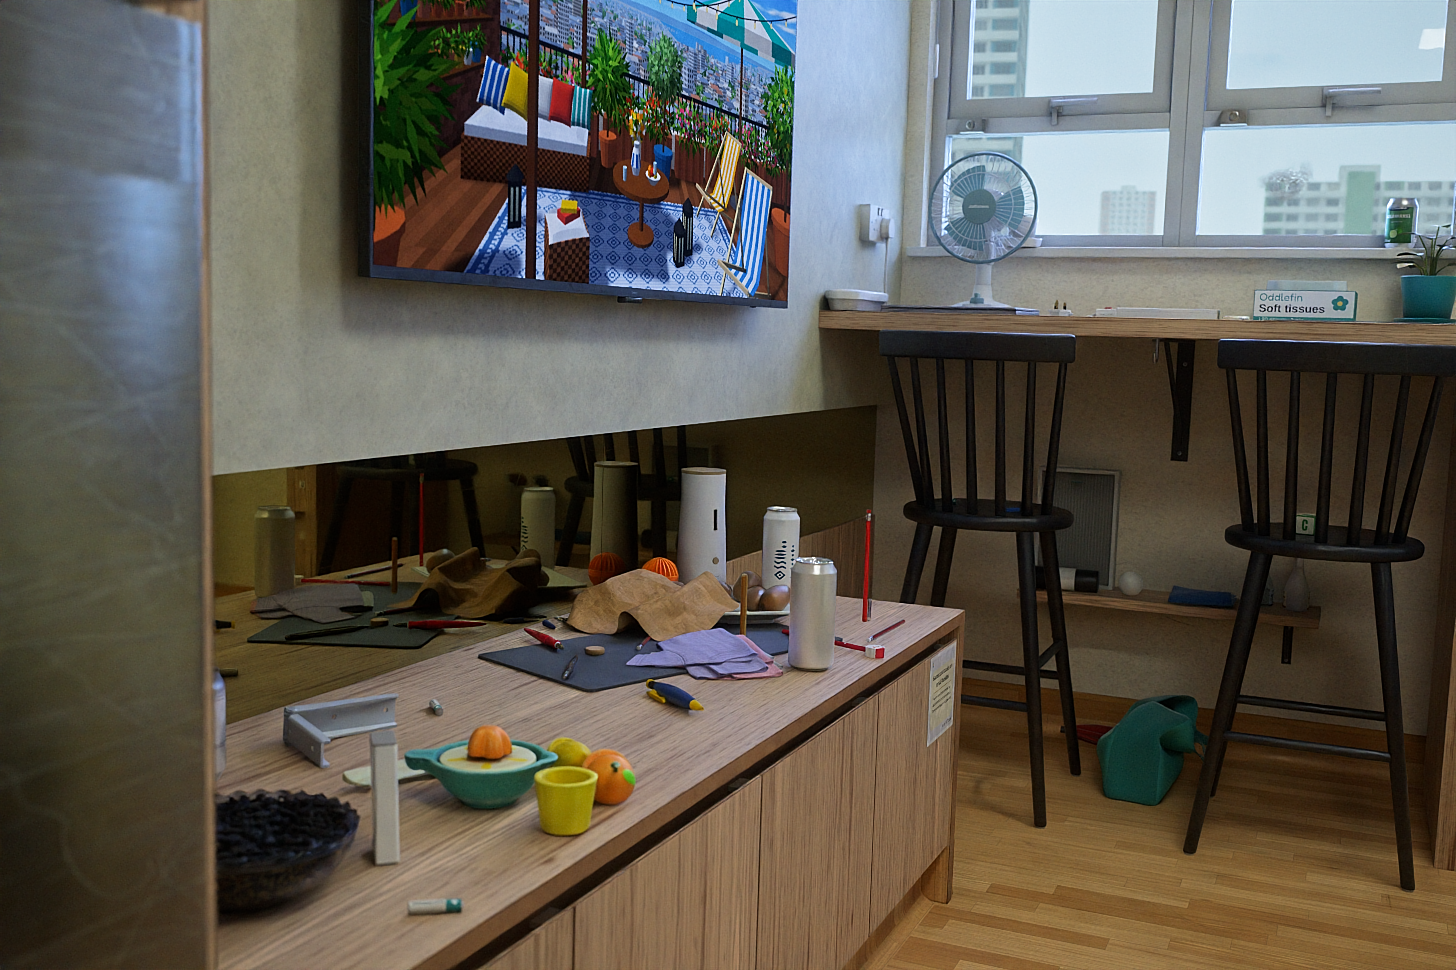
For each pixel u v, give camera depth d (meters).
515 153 1.926
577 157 2.075
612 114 2.161
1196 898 2.611
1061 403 2.949
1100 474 3.541
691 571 2.589
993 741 3.594
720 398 2.755
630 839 1.372
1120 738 3.164
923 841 2.383
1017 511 3.153
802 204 3.078
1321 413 3.373
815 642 2.006
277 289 1.617
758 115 2.666
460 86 1.801
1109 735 3.193
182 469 0.698
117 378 0.656
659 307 2.491
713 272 2.532
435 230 1.774
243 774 1.488
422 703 1.787
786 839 1.779
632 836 1.375
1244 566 3.473
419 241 1.746
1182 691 3.558
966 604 3.765
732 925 1.636
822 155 3.167
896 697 2.178
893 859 2.225
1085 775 3.334
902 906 2.461
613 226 2.188
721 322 2.735
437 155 1.767
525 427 2.118
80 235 0.631
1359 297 3.319
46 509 0.624
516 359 2.083
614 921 1.362
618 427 2.384
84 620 0.647
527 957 1.217
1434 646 3.296
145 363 0.671
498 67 1.875
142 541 0.677
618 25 2.159
